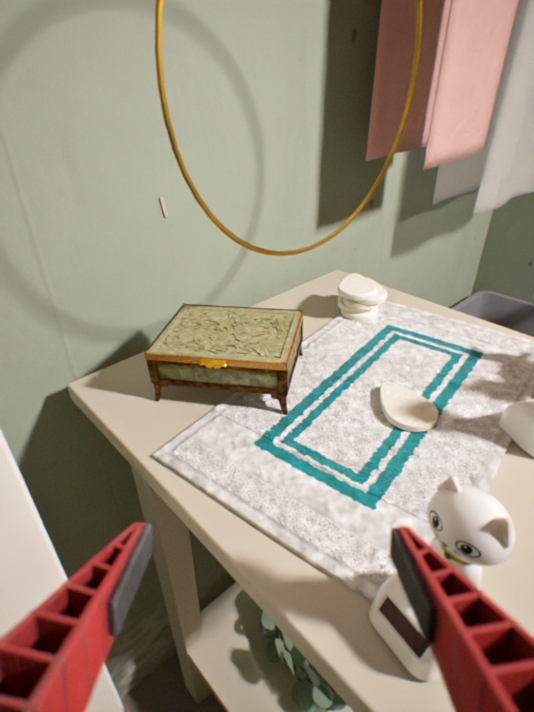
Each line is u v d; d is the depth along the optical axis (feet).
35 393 1.688
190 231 1.856
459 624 0.299
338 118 2.158
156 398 1.538
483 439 1.332
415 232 3.050
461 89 1.889
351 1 1.937
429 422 1.359
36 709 0.239
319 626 0.921
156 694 2.938
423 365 1.656
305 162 2.129
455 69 1.810
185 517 1.181
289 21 1.776
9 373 1.593
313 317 2.011
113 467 2.090
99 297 1.704
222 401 1.534
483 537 0.685
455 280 3.793
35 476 1.832
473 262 3.890
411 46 2.042
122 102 1.485
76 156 1.457
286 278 2.366
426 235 3.165
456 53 1.773
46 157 1.401
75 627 0.296
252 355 1.403
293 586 0.992
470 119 2.027
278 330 1.522
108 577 0.351
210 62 1.629
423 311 2.001
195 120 1.679
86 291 1.661
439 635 0.326
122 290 1.757
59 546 2.064
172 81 1.566
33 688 0.276
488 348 1.738
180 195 1.760
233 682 2.403
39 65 1.298
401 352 1.732
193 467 1.271
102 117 1.462
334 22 1.921
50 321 1.616
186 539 2.078
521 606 0.945
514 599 0.957
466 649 0.282
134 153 1.577
